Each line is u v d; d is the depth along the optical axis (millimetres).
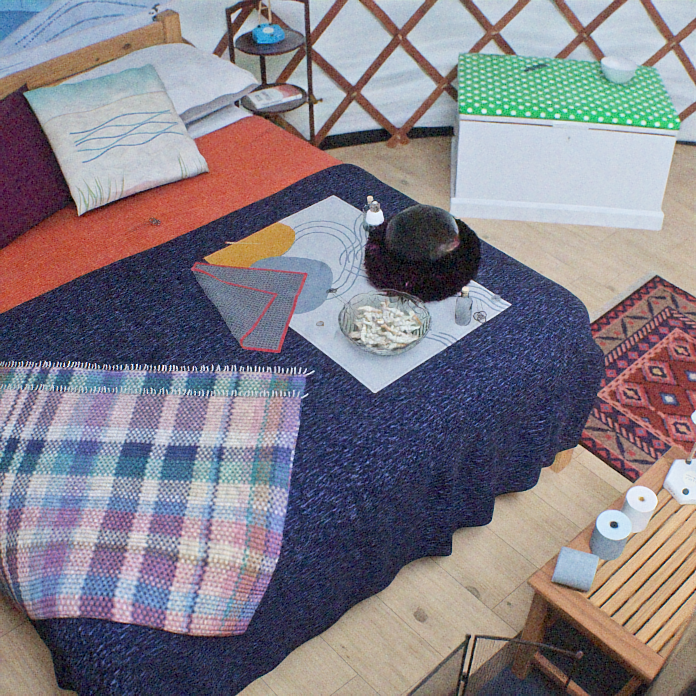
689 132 3947
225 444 1813
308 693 2048
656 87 3359
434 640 2152
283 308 2145
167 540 1634
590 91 3312
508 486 2291
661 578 1755
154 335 2085
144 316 2139
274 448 1795
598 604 1717
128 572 1581
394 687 2056
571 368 2185
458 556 2343
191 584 1604
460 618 2198
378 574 2010
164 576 1590
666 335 2985
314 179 2585
